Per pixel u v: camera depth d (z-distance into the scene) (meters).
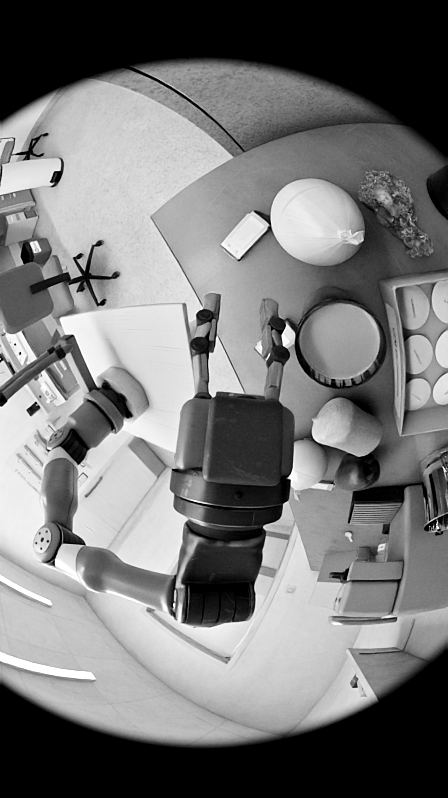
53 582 1.378
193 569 0.084
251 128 0.061
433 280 0.072
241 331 0.272
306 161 0.080
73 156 0.497
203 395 0.118
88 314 0.370
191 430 0.099
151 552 2.087
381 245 0.109
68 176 0.675
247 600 0.076
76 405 2.201
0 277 0.565
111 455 2.506
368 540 0.476
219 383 1.577
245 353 0.292
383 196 0.055
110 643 0.860
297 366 0.263
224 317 0.269
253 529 0.087
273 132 0.065
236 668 0.573
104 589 0.122
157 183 0.696
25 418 1.674
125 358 0.406
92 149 0.466
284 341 0.241
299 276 0.186
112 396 0.416
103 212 0.932
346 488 0.270
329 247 0.102
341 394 0.252
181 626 1.876
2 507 1.246
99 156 0.533
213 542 0.083
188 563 0.084
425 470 0.199
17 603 0.562
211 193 0.153
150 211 0.858
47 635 0.454
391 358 0.180
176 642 0.945
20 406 1.636
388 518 0.294
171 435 0.524
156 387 0.419
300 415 0.314
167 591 0.113
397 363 0.160
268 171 0.108
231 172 0.123
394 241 0.095
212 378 1.578
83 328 0.411
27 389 1.641
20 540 1.286
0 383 1.339
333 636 0.541
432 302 0.101
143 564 1.952
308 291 0.192
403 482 0.267
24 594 0.738
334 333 0.126
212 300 0.139
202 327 0.135
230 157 0.473
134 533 2.468
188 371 0.345
